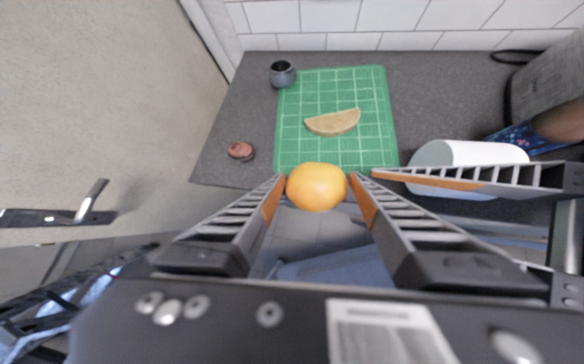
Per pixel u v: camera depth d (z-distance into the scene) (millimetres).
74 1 279
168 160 509
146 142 436
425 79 441
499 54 439
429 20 401
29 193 275
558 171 107
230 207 98
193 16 461
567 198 106
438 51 463
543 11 359
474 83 422
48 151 285
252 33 488
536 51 423
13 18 232
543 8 354
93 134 335
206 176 424
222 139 452
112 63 340
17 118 251
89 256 1344
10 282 1061
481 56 443
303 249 1191
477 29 405
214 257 60
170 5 423
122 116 375
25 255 1096
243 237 73
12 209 260
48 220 295
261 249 1221
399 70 458
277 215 1282
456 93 419
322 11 413
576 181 100
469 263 51
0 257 1007
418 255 56
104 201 375
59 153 297
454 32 417
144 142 431
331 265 919
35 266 1147
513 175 112
